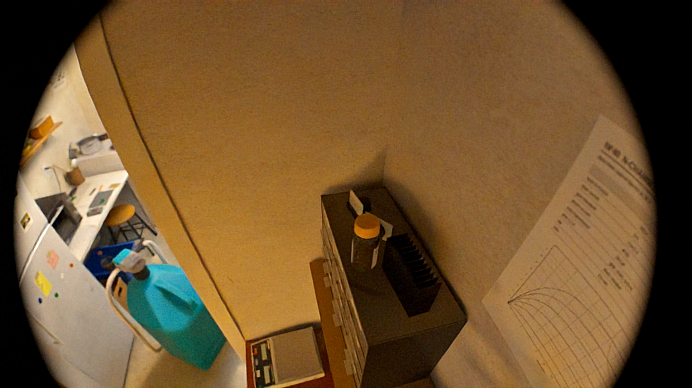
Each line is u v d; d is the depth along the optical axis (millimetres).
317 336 1108
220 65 452
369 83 532
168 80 447
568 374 244
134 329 1557
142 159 519
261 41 442
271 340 1050
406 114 518
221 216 668
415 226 560
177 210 627
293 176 637
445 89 385
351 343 578
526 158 271
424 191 501
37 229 1171
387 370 476
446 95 386
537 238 272
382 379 509
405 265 388
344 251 507
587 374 221
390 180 652
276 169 615
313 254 837
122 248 2289
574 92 204
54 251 1284
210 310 900
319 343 1087
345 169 656
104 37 367
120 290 2144
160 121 489
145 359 1828
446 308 420
